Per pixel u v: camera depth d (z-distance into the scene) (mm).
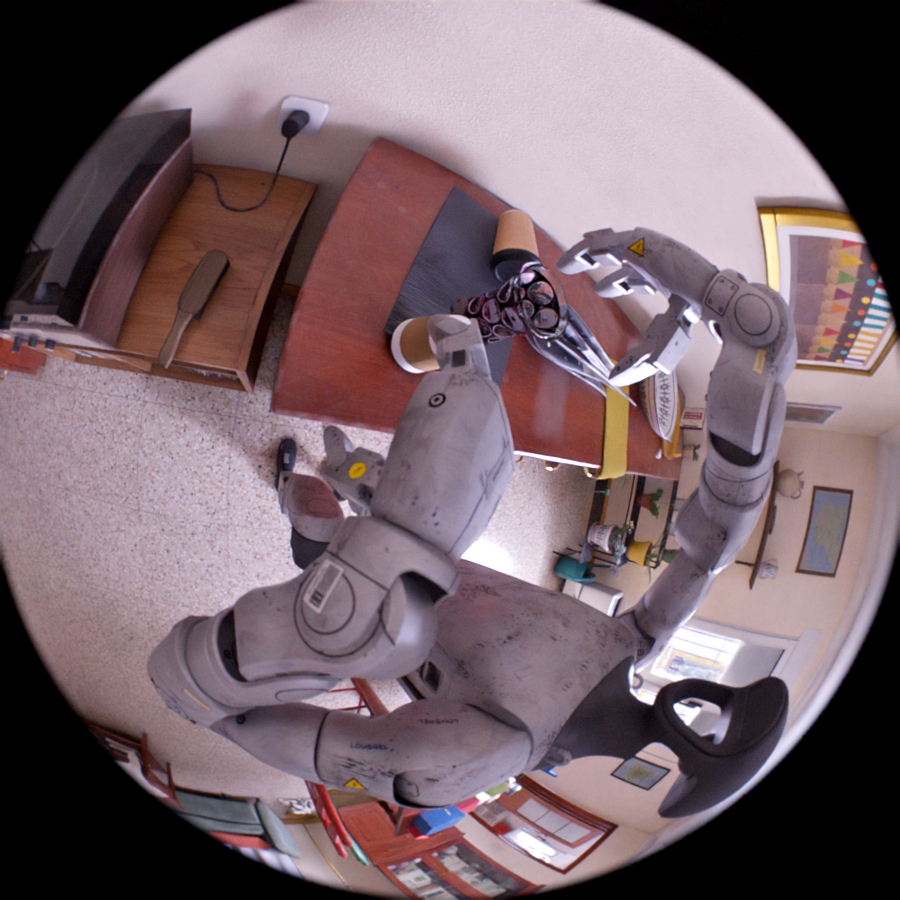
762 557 1106
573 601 266
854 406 354
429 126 284
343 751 95
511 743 112
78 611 335
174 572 741
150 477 701
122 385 603
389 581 100
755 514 129
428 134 302
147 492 692
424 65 154
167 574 720
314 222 555
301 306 284
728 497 139
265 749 82
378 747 101
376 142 292
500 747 109
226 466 890
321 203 485
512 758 107
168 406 739
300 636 92
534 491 1830
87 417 498
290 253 566
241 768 666
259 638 89
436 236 367
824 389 480
